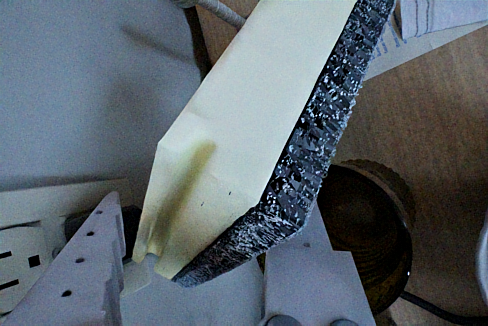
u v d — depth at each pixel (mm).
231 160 57
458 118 251
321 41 74
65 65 224
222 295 297
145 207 84
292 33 73
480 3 238
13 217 169
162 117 292
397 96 268
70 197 195
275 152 60
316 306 62
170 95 310
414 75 263
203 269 100
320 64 71
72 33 237
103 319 70
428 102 259
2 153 178
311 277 67
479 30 245
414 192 266
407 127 266
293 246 88
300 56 71
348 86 72
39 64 209
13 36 201
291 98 66
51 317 71
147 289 231
